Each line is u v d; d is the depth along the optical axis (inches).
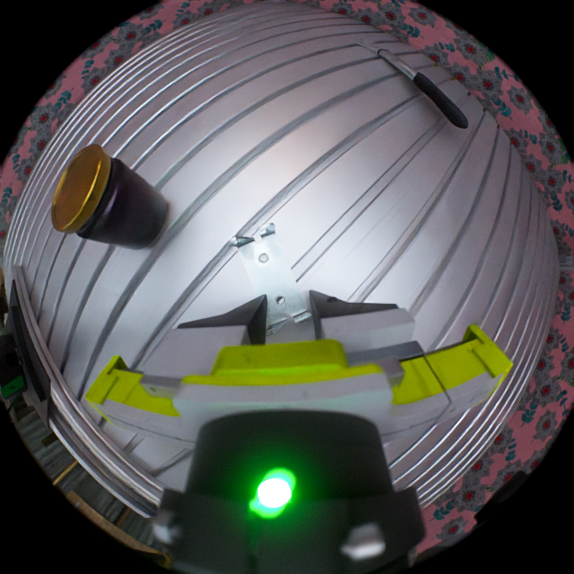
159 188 6.00
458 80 6.35
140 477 5.05
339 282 5.95
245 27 5.70
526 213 6.55
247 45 5.90
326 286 5.94
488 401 6.43
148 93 5.56
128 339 5.67
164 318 5.77
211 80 5.71
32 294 5.26
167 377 2.31
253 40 5.75
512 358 6.55
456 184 6.17
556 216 5.80
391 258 6.51
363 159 5.98
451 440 6.28
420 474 6.39
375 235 6.00
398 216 6.03
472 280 6.49
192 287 6.01
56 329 5.42
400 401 2.03
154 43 5.35
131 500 4.67
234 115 5.80
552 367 4.90
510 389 6.53
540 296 6.65
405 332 2.82
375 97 6.02
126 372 2.78
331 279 5.94
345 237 5.96
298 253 5.90
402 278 6.04
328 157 6.41
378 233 6.00
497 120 6.38
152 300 5.72
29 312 4.89
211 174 5.78
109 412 2.03
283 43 5.83
